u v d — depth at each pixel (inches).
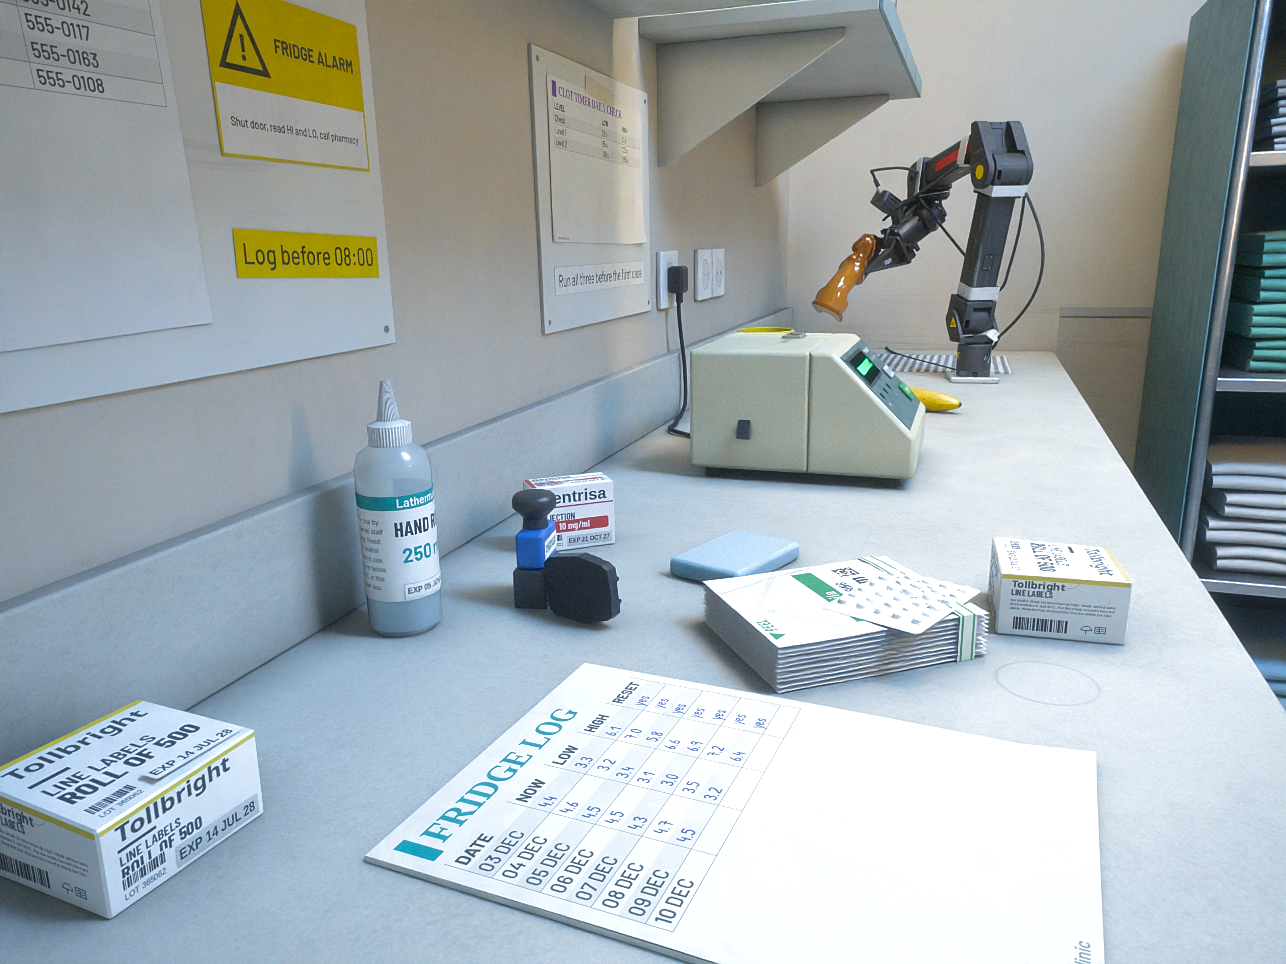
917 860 15.97
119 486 20.53
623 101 46.75
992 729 20.38
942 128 84.05
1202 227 64.74
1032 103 81.31
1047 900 15.00
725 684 22.63
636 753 19.41
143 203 20.42
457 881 15.66
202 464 22.69
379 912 15.17
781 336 45.84
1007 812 17.26
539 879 15.65
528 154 37.80
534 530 27.43
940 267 86.92
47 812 15.25
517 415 36.87
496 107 35.10
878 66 59.44
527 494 27.37
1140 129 79.23
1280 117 62.19
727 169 67.39
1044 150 81.88
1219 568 67.16
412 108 29.99
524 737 20.15
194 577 21.77
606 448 46.23
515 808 17.63
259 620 23.88
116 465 20.42
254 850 16.80
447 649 24.90
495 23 34.65
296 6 24.52
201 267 22.01
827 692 22.14
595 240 44.34
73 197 18.86
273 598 24.32
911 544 32.67
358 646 25.21
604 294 46.01
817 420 39.96
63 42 18.51
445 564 31.55
